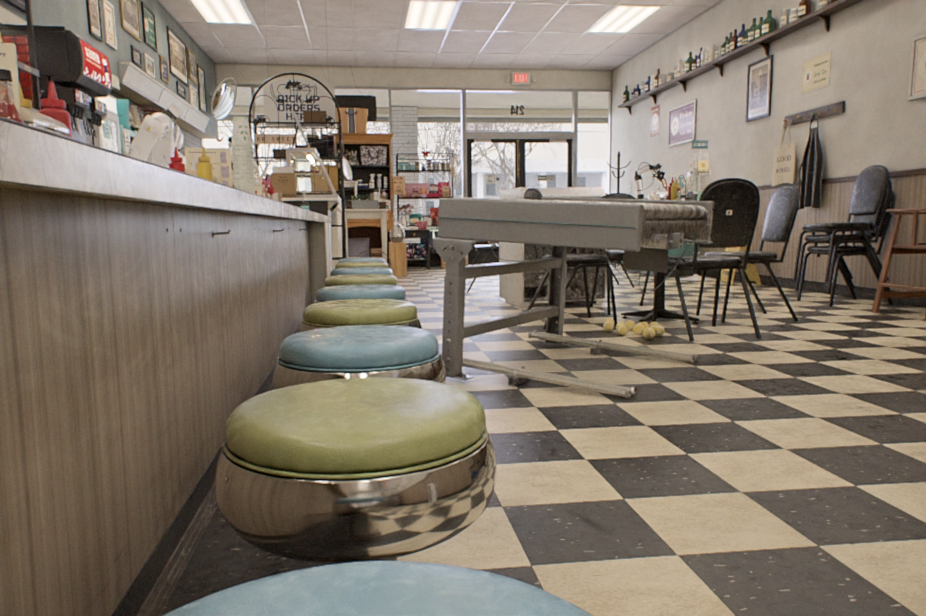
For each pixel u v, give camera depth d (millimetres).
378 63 11323
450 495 909
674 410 2608
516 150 12046
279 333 3360
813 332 4386
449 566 536
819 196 6659
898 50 5740
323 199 5556
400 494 873
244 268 2433
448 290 3094
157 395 1388
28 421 865
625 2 8408
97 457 1077
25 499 854
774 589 1341
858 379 3086
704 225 3370
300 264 4585
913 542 1534
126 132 6622
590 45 10380
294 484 869
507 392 2917
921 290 4794
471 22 9115
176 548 1480
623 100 11228
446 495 905
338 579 512
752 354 3687
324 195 5697
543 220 2843
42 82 4690
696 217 3333
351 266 4852
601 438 2278
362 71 11531
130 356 1237
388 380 1170
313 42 10011
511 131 11965
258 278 2747
